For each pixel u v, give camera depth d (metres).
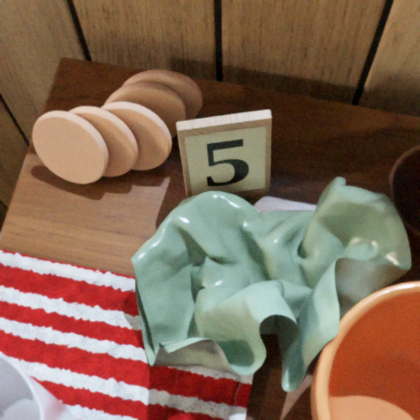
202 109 0.499
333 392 0.410
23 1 0.529
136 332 0.435
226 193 0.448
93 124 0.443
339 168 0.480
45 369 0.427
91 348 0.432
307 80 0.556
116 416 0.415
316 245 0.430
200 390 0.421
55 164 0.470
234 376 0.424
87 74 0.513
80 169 0.464
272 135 0.490
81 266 0.452
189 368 0.426
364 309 0.341
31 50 0.599
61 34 0.565
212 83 0.507
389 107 0.567
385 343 0.417
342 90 0.559
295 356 0.389
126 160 0.458
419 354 0.416
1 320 0.438
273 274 0.433
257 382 0.426
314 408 0.334
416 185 0.468
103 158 0.449
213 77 0.583
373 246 0.416
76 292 0.445
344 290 0.382
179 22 0.517
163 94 0.447
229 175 0.451
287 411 0.419
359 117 0.495
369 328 0.391
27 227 0.467
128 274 0.454
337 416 0.407
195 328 0.432
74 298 0.444
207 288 0.412
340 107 0.498
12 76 0.653
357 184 0.475
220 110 0.499
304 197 0.472
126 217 0.469
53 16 0.541
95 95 0.505
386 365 0.419
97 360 0.429
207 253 0.424
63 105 0.503
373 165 0.480
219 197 0.443
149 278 0.414
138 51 0.568
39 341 0.434
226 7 0.487
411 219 0.459
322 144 0.487
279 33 0.504
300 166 0.481
